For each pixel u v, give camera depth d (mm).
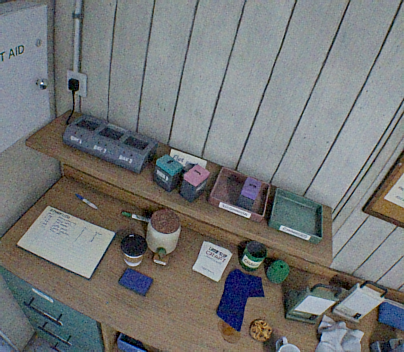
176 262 1069
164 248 1025
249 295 1019
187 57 819
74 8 818
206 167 969
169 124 968
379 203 875
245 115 870
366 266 1060
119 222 1146
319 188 932
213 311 950
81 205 1163
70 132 881
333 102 764
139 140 916
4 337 1232
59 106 1066
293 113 820
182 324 893
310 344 911
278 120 846
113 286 939
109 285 938
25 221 1034
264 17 694
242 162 967
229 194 890
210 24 745
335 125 798
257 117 862
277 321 962
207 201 854
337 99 755
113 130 924
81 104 1029
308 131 836
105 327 937
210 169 966
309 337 931
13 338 1244
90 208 1163
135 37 826
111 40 852
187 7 734
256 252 1141
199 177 796
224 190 899
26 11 609
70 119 1009
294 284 1096
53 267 930
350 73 704
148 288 952
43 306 998
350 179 877
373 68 676
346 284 1126
